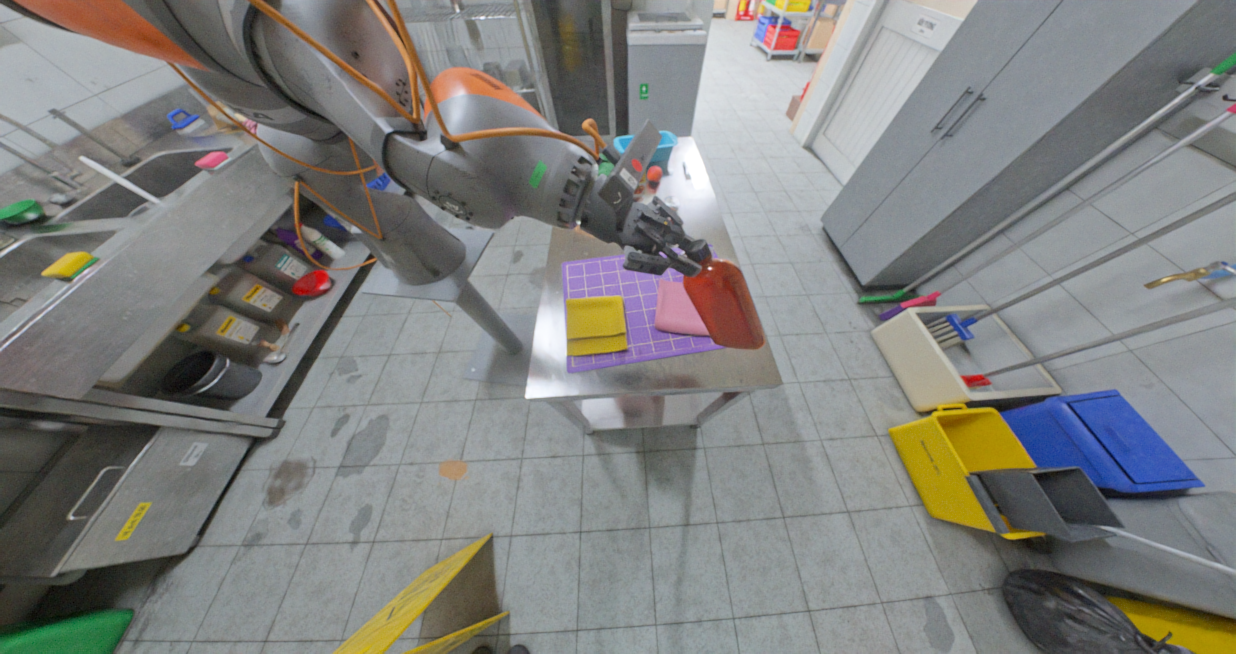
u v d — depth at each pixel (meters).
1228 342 0.746
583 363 0.601
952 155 1.135
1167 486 0.740
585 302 0.663
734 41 4.859
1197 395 0.801
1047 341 1.146
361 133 0.236
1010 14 0.914
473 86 0.248
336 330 1.580
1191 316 0.701
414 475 1.176
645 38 1.715
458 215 0.290
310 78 0.222
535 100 2.462
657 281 0.727
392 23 0.258
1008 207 1.139
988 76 0.994
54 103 1.003
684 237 0.354
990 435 1.056
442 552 1.035
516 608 0.950
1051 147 0.905
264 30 0.205
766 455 1.211
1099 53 0.735
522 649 0.881
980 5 0.993
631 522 1.085
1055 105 0.834
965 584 0.963
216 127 1.341
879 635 0.900
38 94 0.968
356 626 0.921
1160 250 0.858
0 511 0.874
